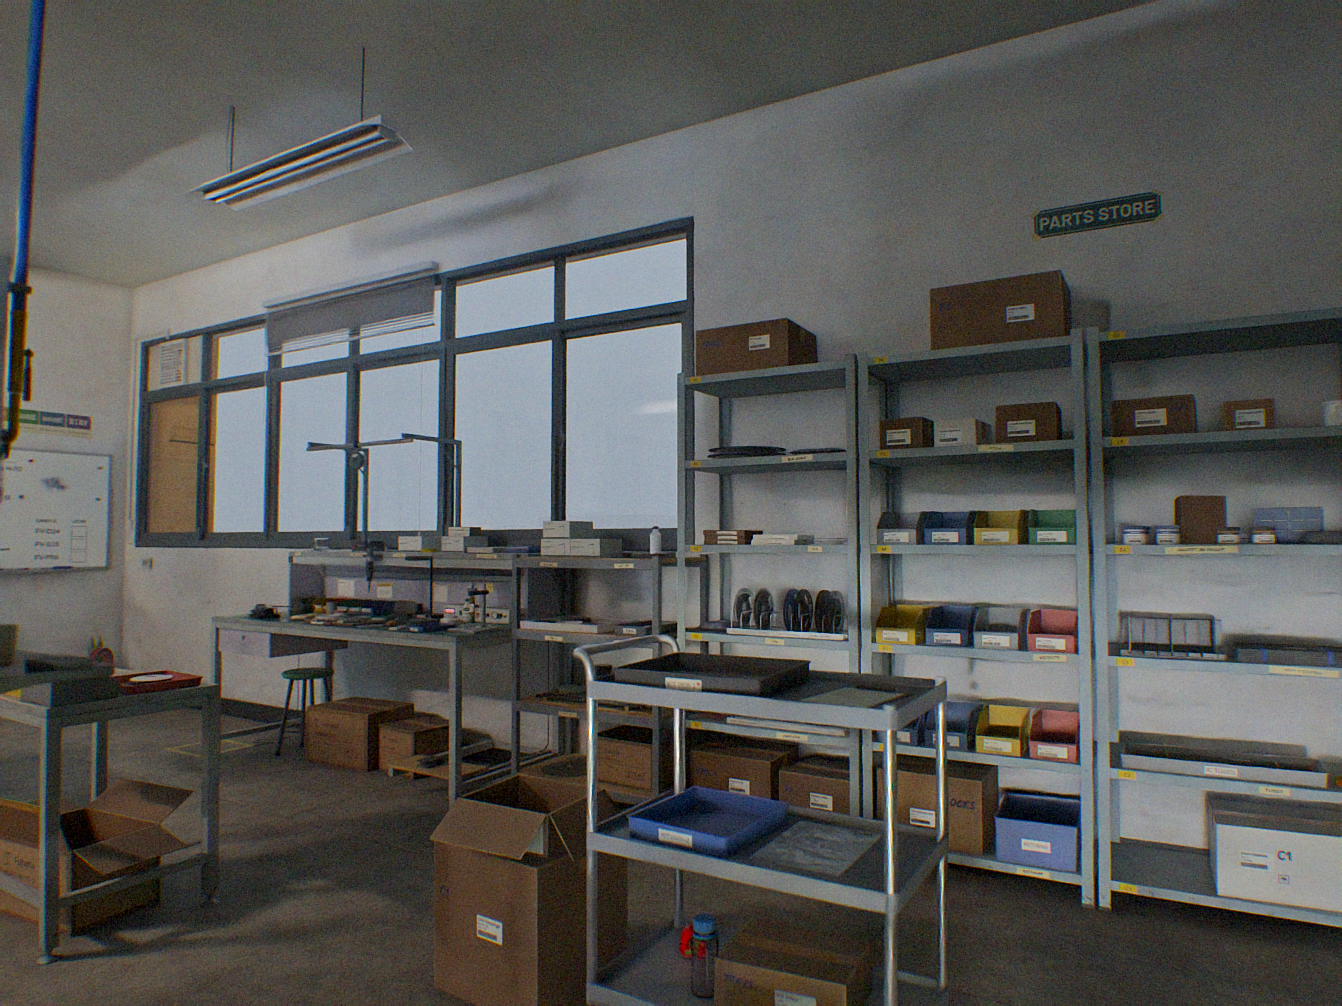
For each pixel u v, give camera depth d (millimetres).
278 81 3752
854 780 3211
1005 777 3341
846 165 3788
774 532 3890
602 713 3768
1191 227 3093
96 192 4920
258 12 3246
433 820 3713
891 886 1653
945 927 1982
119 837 2703
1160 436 2747
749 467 3612
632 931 2652
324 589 5373
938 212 3571
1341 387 2826
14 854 2678
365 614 4876
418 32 3400
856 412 3288
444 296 5024
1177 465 3087
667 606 4158
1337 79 2876
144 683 2762
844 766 3490
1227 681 2977
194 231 5582
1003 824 2940
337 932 2629
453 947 2274
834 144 3821
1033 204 3379
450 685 3809
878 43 3487
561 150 4469
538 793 2526
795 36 3441
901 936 2606
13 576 6058
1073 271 3295
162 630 6402
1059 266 3321
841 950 1960
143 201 5068
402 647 5073
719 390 3801
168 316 6550
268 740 5180
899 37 3442
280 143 4350
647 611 4215
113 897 2680
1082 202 3287
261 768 4538
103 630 6573
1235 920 2663
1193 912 2731
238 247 5904
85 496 6479
